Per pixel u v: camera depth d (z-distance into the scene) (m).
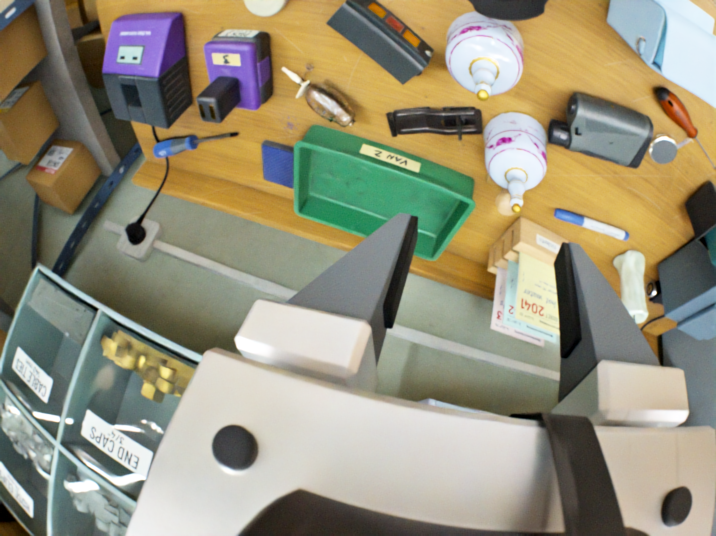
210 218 0.579
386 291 0.074
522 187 0.312
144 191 0.577
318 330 0.059
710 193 0.257
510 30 0.225
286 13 0.280
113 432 0.277
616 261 0.467
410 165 0.423
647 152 0.291
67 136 0.436
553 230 0.476
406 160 0.425
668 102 0.212
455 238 0.572
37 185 0.407
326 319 0.060
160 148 0.492
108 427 0.277
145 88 0.320
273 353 0.057
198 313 0.504
